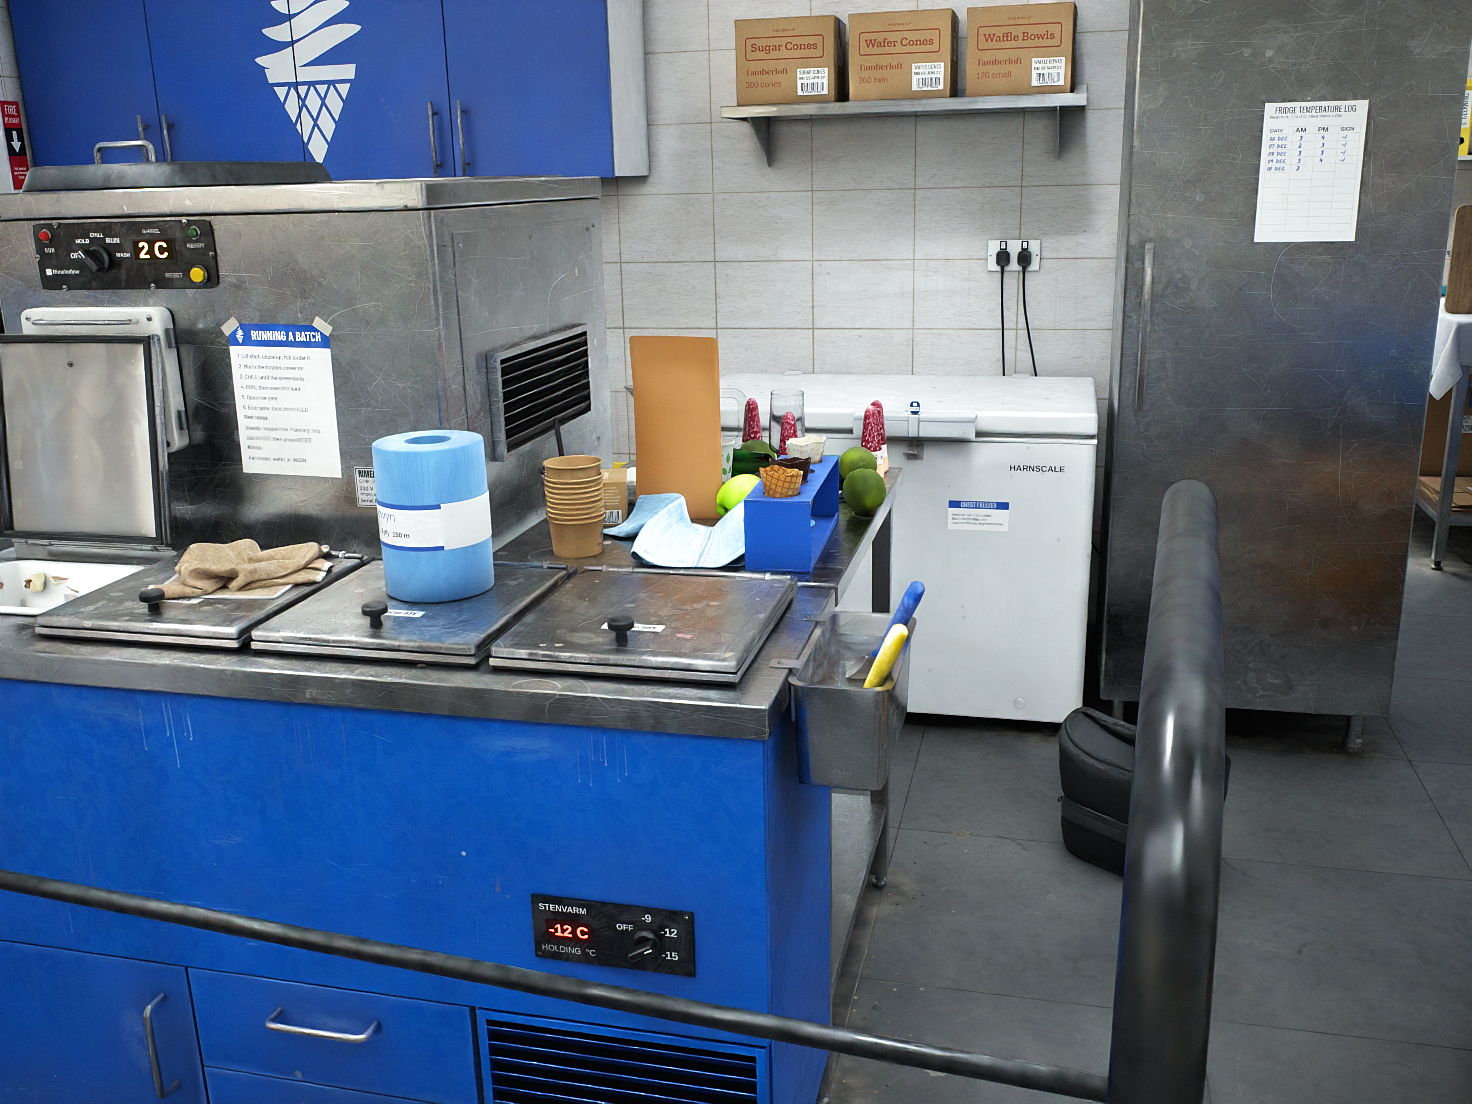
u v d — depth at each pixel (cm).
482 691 150.4
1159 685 46.2
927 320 388.8
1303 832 294.5
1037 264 376.0
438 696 152.0
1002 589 337.0
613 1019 159.8
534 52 361.1
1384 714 319.6
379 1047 170.2
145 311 197.6
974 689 346.4
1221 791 42.8
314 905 166.2
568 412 238.8
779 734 152.8
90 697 165.7
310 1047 173.2
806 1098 183.4
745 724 143.4
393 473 166.1
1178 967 40.2
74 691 166.1
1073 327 379.3
